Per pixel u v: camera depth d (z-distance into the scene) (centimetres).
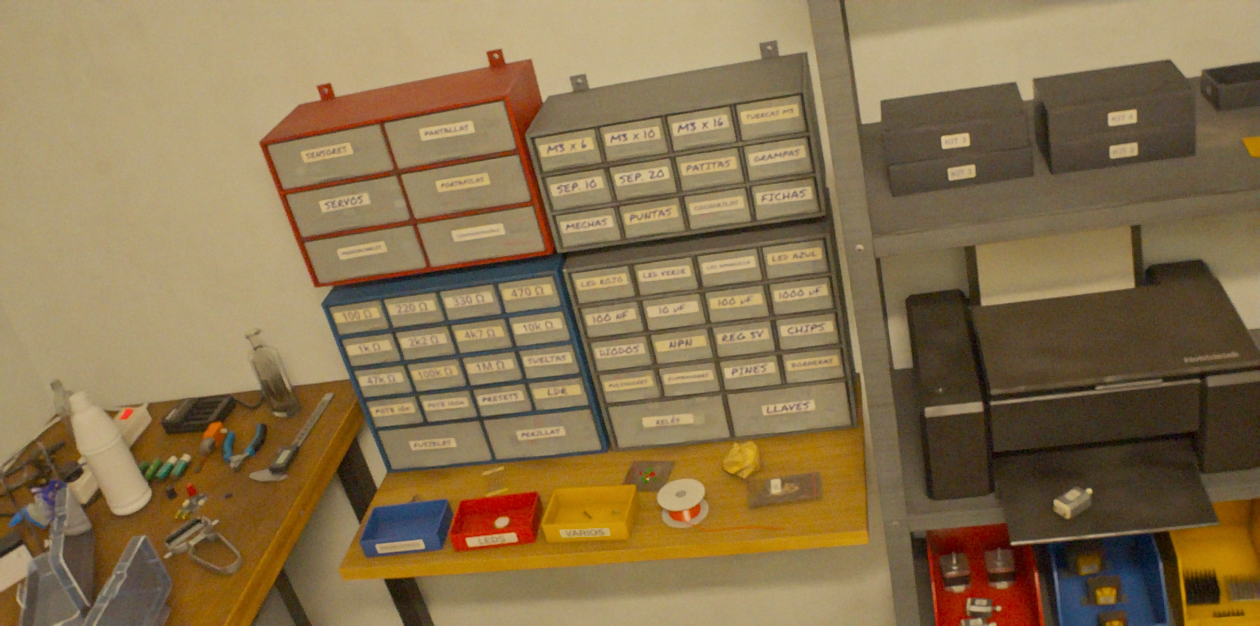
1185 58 146.3
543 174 152.8
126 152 177.8
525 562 158.6
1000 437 141.2
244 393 197.1
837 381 162.5
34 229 188.2
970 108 132.8
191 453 183.3
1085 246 156.1
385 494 179.0
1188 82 125.7
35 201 185.2
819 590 202.9
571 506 165.4
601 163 151.2
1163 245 160.2
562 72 160.7
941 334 154.3
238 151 174.8
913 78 153.6
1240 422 134.6
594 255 161.4
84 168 180.5
